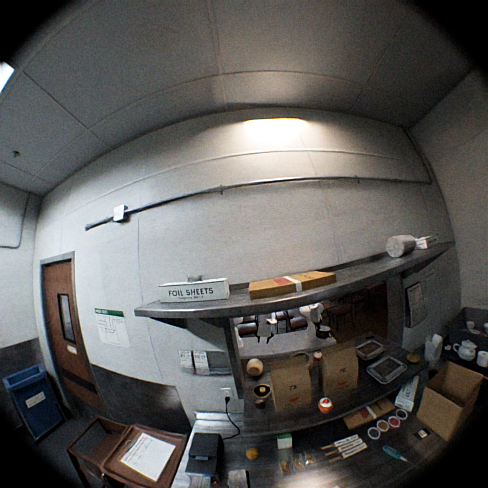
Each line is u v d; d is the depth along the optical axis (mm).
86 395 594
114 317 690
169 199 763
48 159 625
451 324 450
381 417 291
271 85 707
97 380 599
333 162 788
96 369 618
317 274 524
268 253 719
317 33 324
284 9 228
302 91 742
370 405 383
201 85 655
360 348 709
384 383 359
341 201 744
